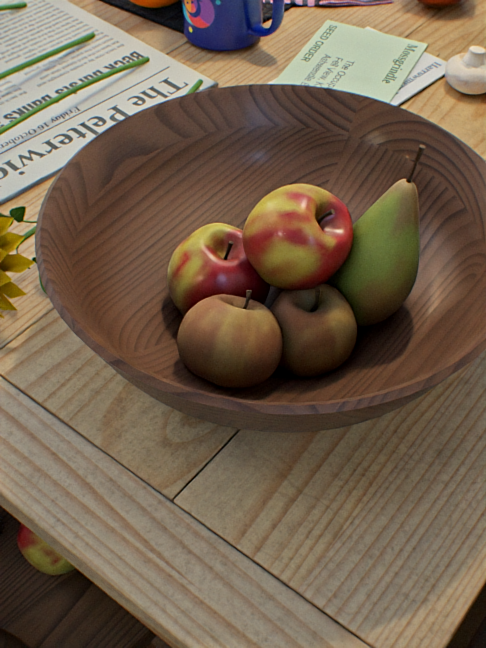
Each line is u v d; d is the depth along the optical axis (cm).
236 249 53.6
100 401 53.6
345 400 41.1
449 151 56.4
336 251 49.1
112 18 87.6
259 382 50.1
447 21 87.7
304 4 89.4
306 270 49.2
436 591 45.1
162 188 60.0
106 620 74.4
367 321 53.4
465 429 52.4
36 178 68.3
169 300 56.5
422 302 54.8
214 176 61.6
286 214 48.4
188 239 53.4
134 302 54.7
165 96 76.7
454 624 43.9
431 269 56.2
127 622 74.3
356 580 45.5
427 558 46.4
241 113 60.8
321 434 52.0
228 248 52.4
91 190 55.3
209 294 52.1
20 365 55.6
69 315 44.7
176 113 59.3
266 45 84.1
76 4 89.6
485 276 51.3
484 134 73.9
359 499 48.9
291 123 61.3
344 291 52.0
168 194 60.2
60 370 55.3
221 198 61.6
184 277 52.5
